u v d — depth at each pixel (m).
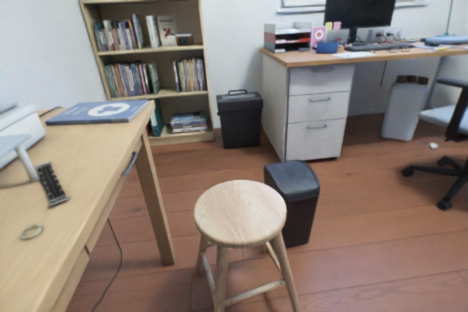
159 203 0.961
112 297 1.009
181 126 2.165
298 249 1.171
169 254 1.094
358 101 2.562
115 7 1.931
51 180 0.437
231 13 2.055
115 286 1.050
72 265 0.311
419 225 1.264
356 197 1.475
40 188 0.428
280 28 2.006
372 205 1.409
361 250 1.150
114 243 1.255
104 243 1.258
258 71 2.300
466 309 0.907
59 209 0.376
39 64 1.211
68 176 0.457
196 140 2.239
